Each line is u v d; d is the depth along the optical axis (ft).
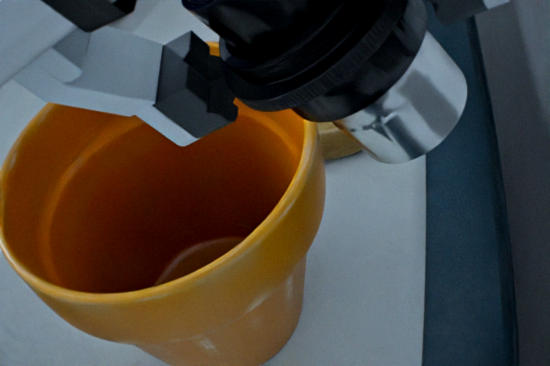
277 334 0.987
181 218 1.168
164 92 0.434
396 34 0.401
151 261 1.159
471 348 1.005
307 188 0.756
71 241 0.971
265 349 0.995
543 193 1.561
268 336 0.958
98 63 0.427
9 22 0.320
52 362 1.146
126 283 1.094
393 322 1.057
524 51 1.689
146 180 1.098
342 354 1.040
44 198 0.946
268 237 0.712
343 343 1.053
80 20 0.323
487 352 1.001
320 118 0.443
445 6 0.365
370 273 1.130
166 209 1.146
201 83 0.440
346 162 1.310
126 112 0.438
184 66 0.435
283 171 0.991
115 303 0.685
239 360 0.973
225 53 0.438
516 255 2.196
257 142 1.018
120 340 0.765
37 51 0.347
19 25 0.323
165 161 1.093
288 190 0.735
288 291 0.911
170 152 1.084
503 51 2.195
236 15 0.376
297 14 0.376
